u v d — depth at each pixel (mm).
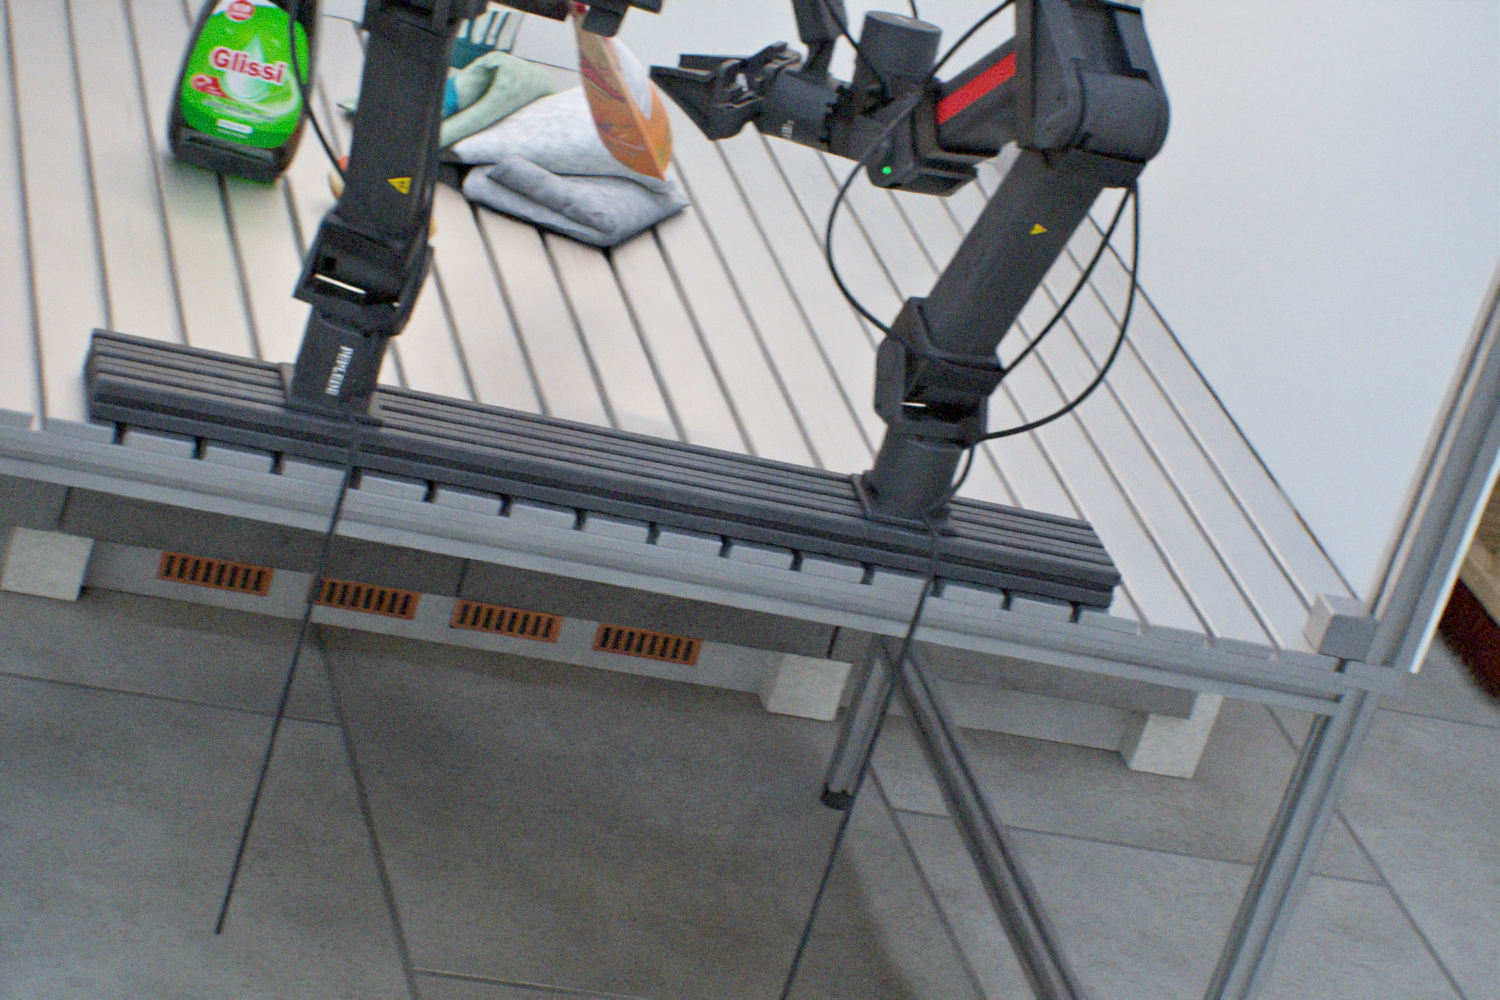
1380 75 3326
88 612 4103
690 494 2905
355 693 4116
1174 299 3656
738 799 4156
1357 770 4692
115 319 2955
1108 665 3038
